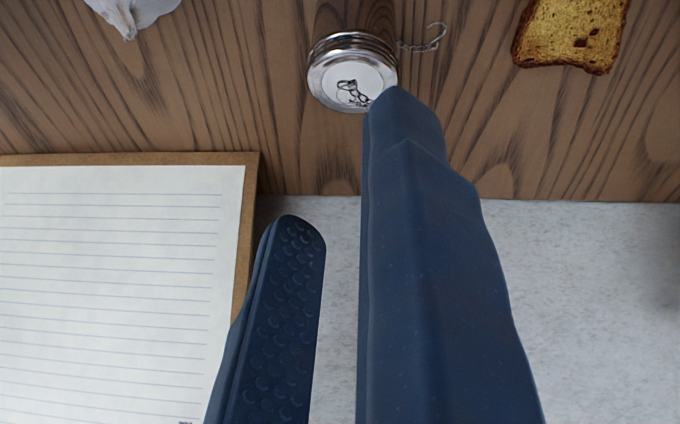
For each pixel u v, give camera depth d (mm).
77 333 335
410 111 111
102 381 323
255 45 286
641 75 282
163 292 340
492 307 66
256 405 96
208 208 357
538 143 344
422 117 113
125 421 314
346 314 380
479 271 70
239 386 97
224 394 98
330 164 379
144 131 357
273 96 321
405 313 59
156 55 295
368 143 108
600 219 410
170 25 275
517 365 59
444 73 296
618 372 343
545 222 411
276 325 113
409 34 273
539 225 410
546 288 381
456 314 58
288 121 341
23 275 351
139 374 324
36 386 325
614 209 414
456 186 89
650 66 275
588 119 319
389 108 109
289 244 137
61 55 295
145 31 279
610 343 355
